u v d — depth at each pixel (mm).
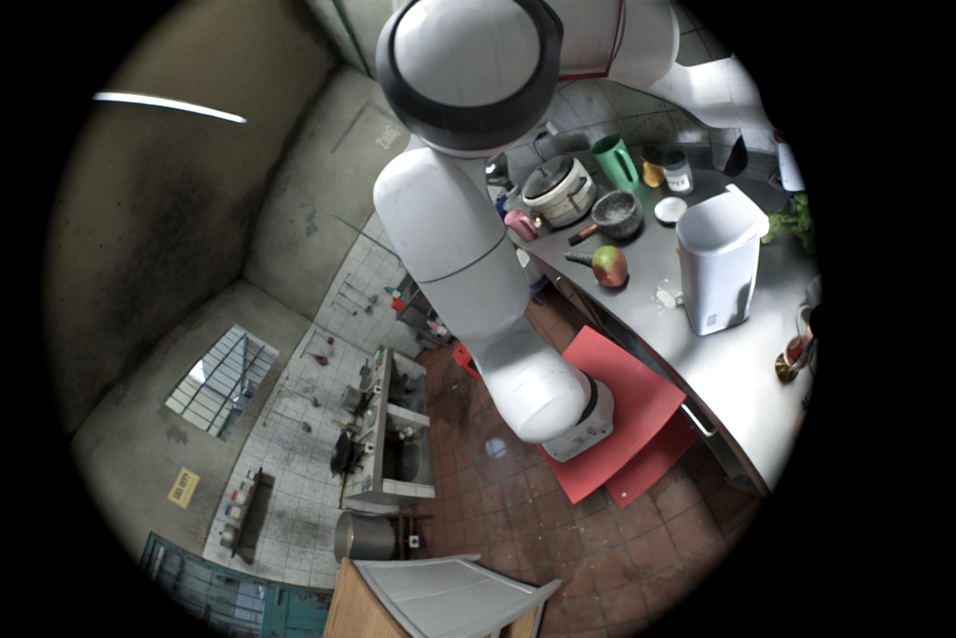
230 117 777
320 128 1652
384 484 1277
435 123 84
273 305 2514
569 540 553
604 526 487
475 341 284
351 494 1316
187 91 399
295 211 2073
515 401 209
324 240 2283
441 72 61
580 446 361
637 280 416
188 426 931
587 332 516
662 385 278
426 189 148
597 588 280
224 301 1957
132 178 393
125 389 626
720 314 173
